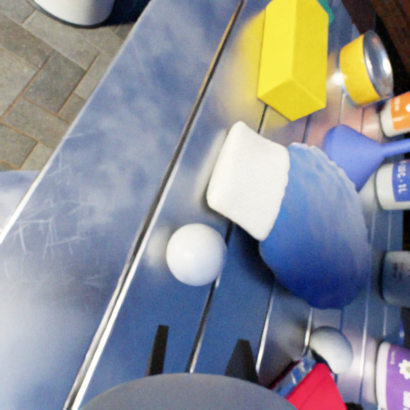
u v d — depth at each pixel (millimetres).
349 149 316
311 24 248
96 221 146
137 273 157
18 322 119
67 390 127
